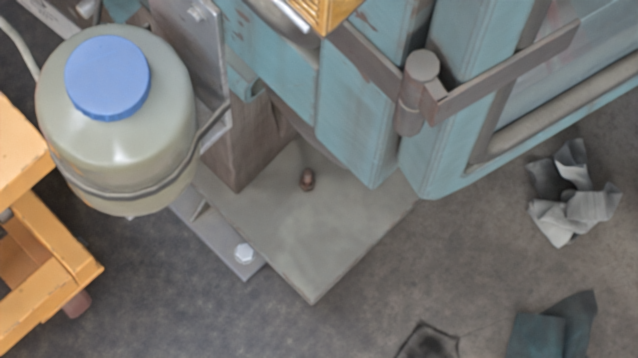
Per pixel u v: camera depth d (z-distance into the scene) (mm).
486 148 1047
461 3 749
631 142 2431
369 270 2371
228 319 2348
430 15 831
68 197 2391
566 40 849
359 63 910
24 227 2187
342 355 2337
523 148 1090
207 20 1113
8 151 1594
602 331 2354
